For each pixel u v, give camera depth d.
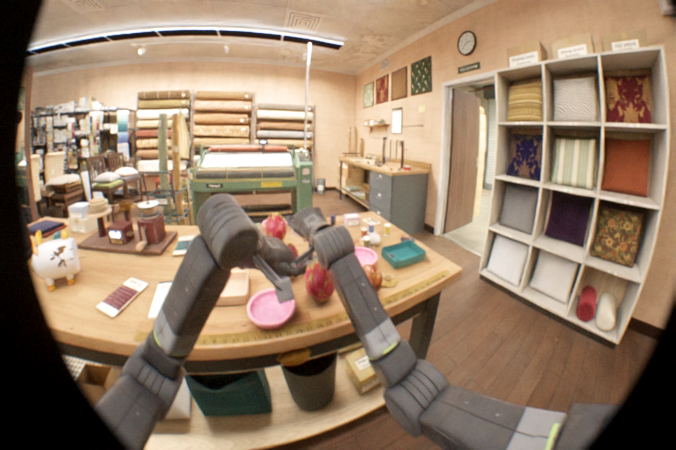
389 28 3.131
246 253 0.228
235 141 4.181
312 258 0.649
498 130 1.680
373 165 3.325
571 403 0.381
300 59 4.618
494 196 1.728
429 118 3.094
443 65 2.764
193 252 0.196
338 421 0.538
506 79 1.744
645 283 0.480
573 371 0.539
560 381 0.535
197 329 0.189
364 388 0.676
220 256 0.190
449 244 2.614
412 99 3.465
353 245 0.377
